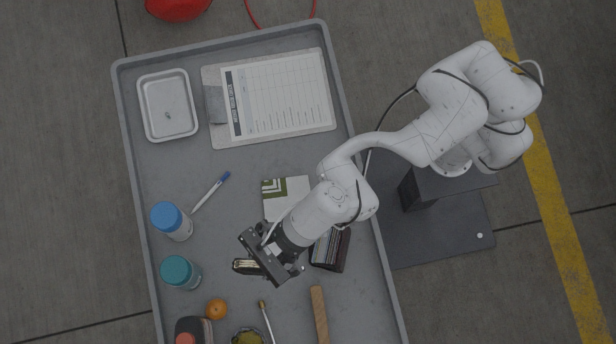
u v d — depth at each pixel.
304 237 1.278
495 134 1.469
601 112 2.567
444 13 2.660
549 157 2.528
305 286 1.634
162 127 1.721
